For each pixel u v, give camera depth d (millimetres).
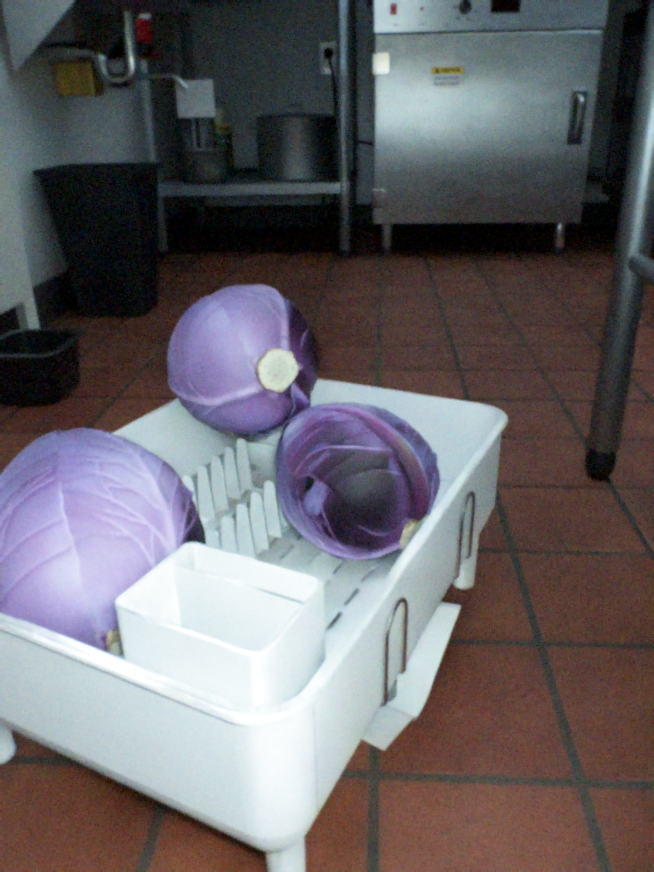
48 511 430
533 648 687
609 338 909
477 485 646
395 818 525
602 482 986
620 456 1058
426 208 2390
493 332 1647
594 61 2175
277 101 2919
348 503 623
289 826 402
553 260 2405
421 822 521
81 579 423
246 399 663
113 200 1679
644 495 951
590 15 2125
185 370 667
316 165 2454
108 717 424
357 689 444
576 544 848
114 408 1265
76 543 424
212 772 396
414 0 2138
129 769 436
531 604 750
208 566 455
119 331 1711
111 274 1771
